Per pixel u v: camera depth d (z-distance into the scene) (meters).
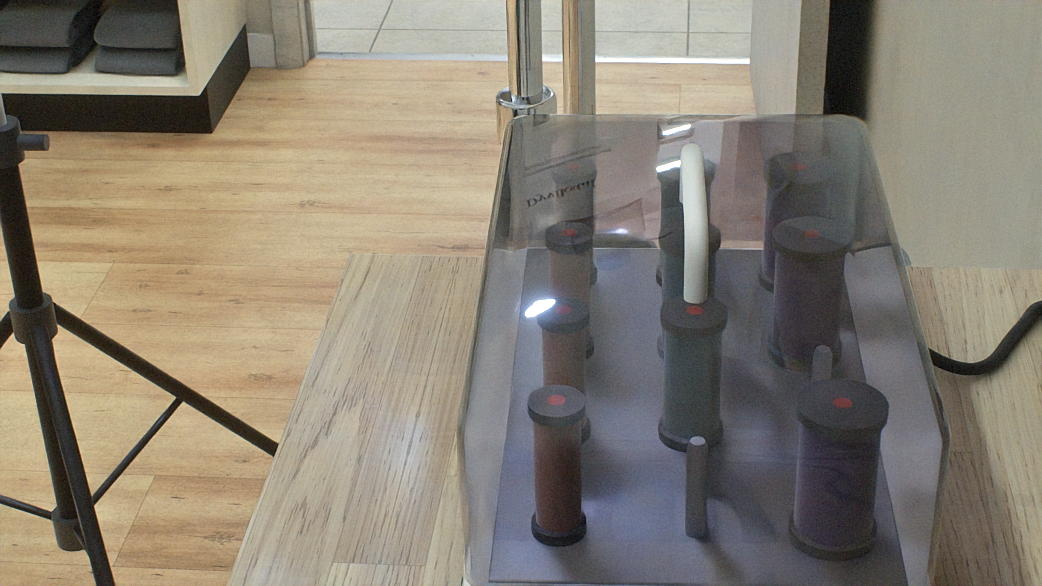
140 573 2.136
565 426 0.675
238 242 2.882
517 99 1.333
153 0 3.279
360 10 3.808
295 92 3.422
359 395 0.889
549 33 3.660
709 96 3.353
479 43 3.622
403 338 0.937
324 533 0.790
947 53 1.705
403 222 2.929
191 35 3.110
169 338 2.620
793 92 2.489
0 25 3.206
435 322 0.951
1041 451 0.831
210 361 2.560
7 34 3.198
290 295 2.724
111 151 3.206
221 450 2.361
